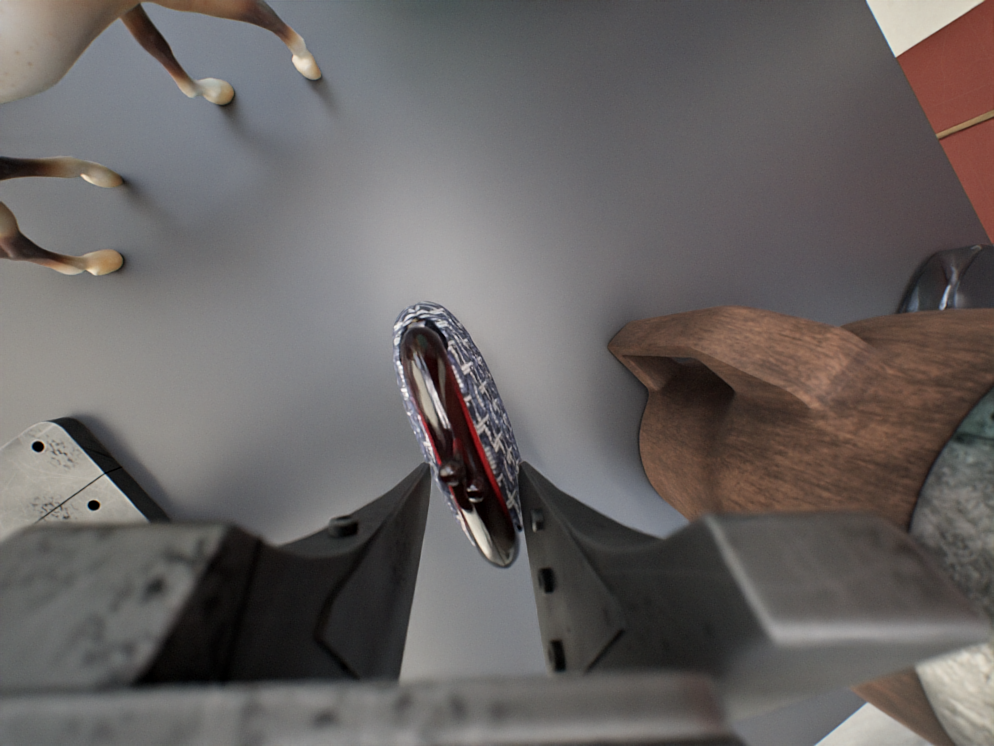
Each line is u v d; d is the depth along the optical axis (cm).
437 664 22.8
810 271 23.3
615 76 21.3
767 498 11.2
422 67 20.2
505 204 21.2
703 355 13.2
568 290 21.9
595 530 7.6
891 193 23.5
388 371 21.2
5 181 18.6
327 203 20.2
